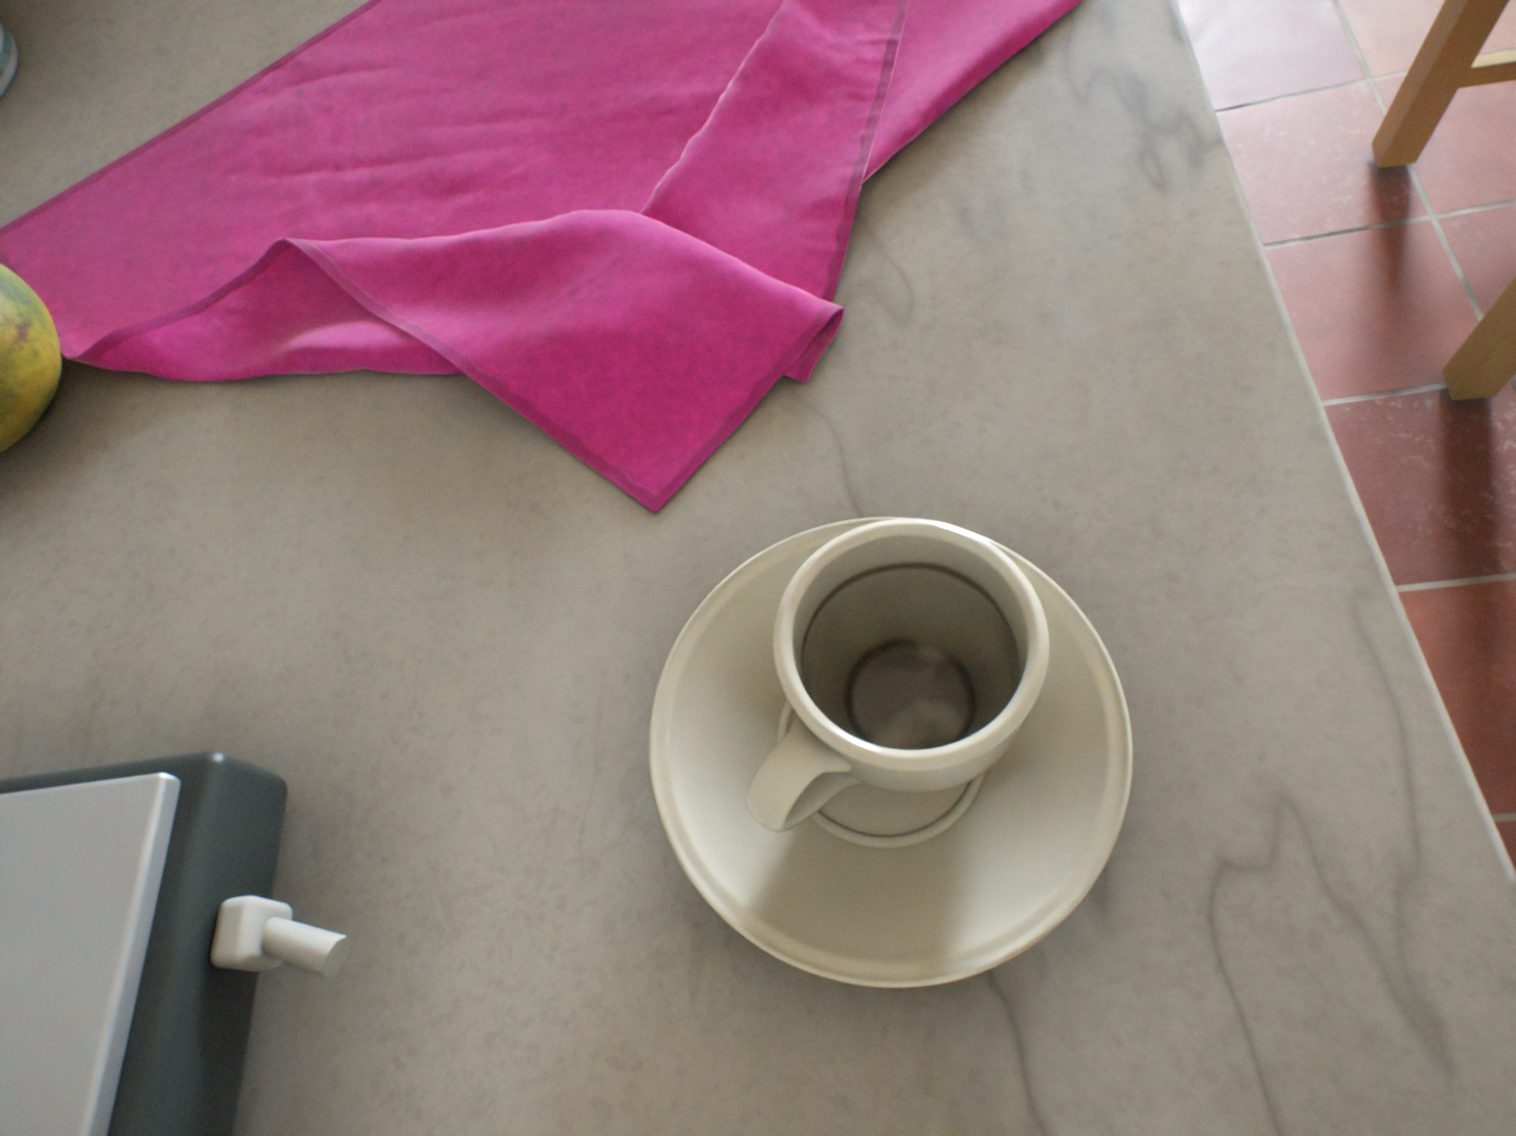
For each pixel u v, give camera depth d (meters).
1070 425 0.324
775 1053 0.261
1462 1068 0.240
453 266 0.383
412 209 0.410
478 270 0.379
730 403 0.344
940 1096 0.252
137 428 0.384
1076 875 0.250
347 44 0.458
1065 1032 0.254
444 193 0.411
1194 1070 0.247
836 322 0.352
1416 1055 0.242
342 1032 0.281
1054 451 0.321
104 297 0.413
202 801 0.270
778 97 0.398
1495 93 1.456
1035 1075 0.251
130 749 0.328
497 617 0.327
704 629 0.293
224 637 0.340
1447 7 1.258
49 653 0.347
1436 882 0.256
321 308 0.393
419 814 0.303
